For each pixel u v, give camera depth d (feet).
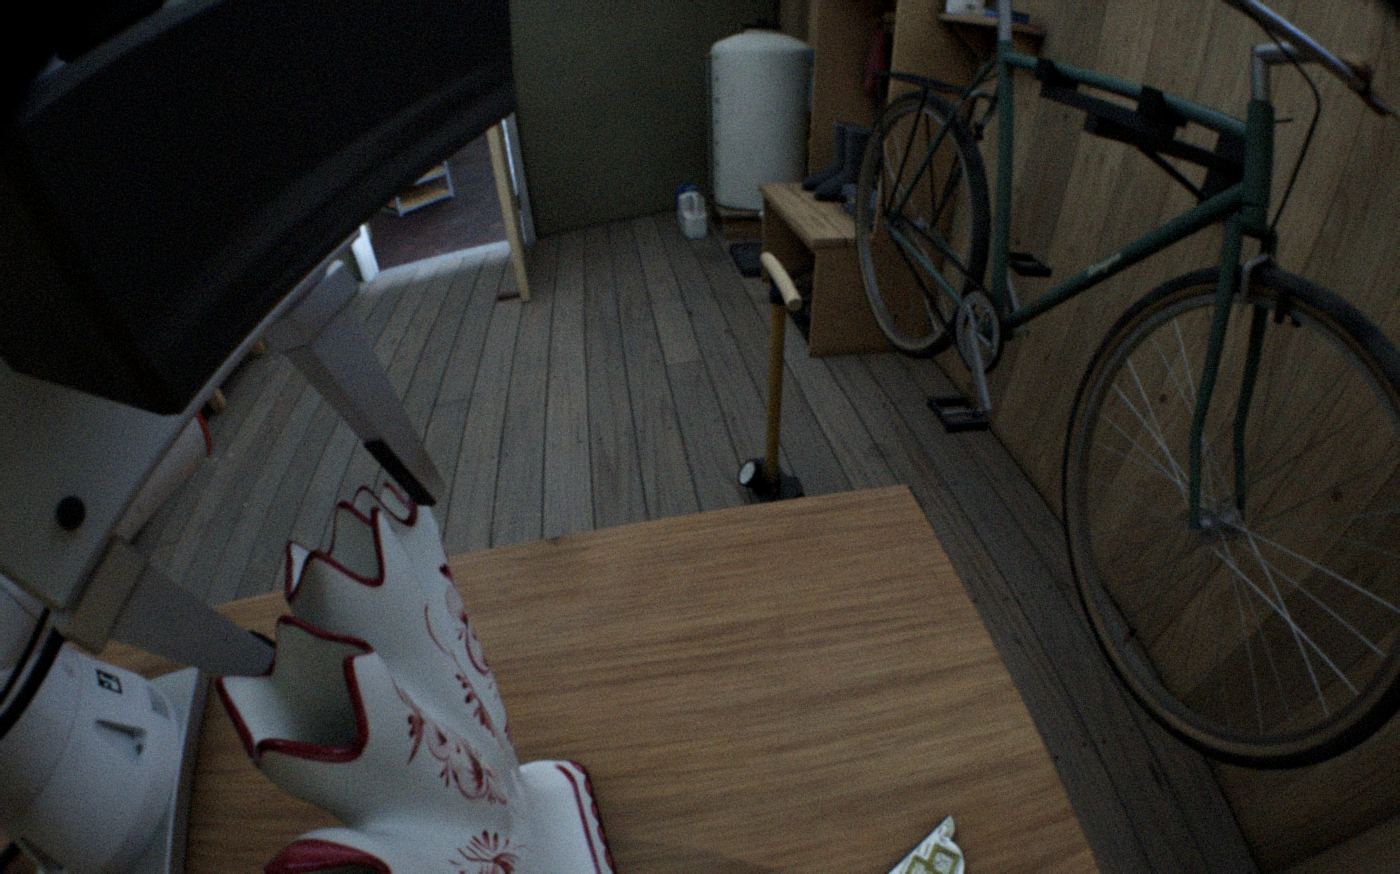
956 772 0.925
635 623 1.109
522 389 6.251
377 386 0.503
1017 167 4.209
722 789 0.912
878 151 4.377
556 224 9.542
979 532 4.891
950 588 1.164
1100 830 3.285
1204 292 1.875
